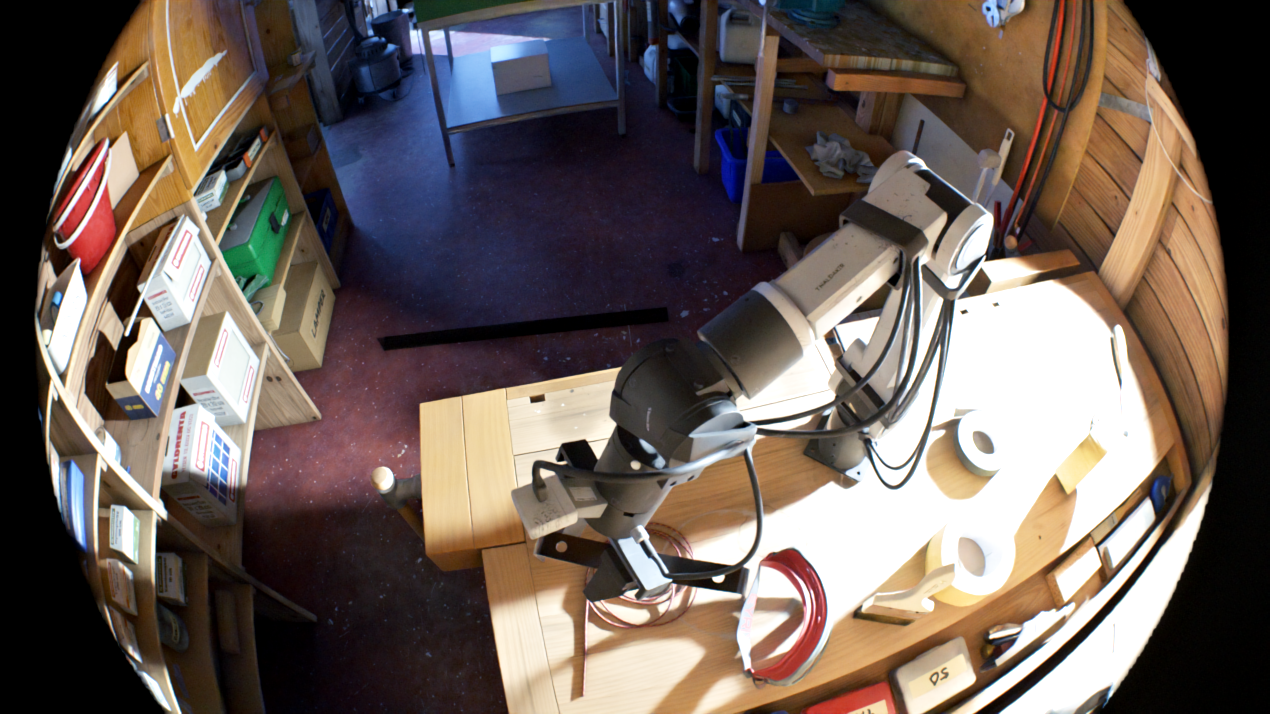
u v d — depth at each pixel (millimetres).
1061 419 726
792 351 358
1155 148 639
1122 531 581
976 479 677
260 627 1214
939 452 710
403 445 1654
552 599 605
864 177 1605
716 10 1925
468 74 2895
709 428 346
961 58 1268
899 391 357
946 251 368
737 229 2218
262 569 1343
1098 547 590
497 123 2530
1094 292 920
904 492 676
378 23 3385
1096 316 874
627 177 2524
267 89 1490
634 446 388
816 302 362
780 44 2586
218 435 1068
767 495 687
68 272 521
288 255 1639
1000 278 939
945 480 681
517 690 531
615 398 387
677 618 586
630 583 417
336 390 1787
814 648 494
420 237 2295
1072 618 537
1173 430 666
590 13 4216
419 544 1446
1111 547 569
